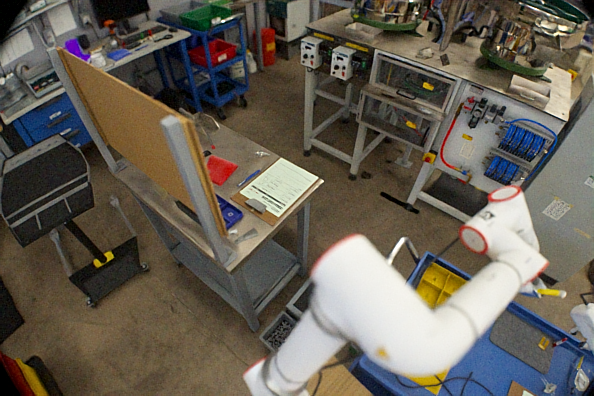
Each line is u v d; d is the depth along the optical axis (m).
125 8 2.297
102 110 0.968
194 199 0.749
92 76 0.824
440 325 0.415
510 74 1.544
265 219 1.144
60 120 1.923
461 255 2.089
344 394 0.831
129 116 0.817
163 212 1.159
